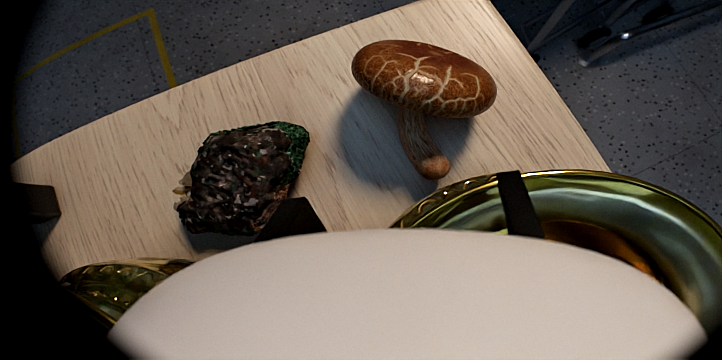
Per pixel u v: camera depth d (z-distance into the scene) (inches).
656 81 47.14
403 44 6.15
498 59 7.77
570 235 6.09
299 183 7.07
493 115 7.43
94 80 47.59
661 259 3.29
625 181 3.13
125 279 3.99
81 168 7.13
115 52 48.76
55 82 47.62
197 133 7.35
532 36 48.92
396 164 7.16
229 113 7.46
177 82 47.34
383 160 7.18
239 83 7.64
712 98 46.48
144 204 6.94
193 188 5.76
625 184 3.15
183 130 7.36
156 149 7.25
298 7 50.31
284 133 6.16
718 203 42.56
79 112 46.28
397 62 5.43
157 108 7.50
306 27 49.42
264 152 5.74
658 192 3.10
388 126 7.37
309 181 7.08
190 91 7.60
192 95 7.57
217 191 5.75
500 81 7.63
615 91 46.74
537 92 7.56
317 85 7.62
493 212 3.21
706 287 3.03
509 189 2.17
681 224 3.09
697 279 3.09
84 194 6.98
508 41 7.88
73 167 7.14
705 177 43.52
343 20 49.68
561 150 7.22
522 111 7.45
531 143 7.26
